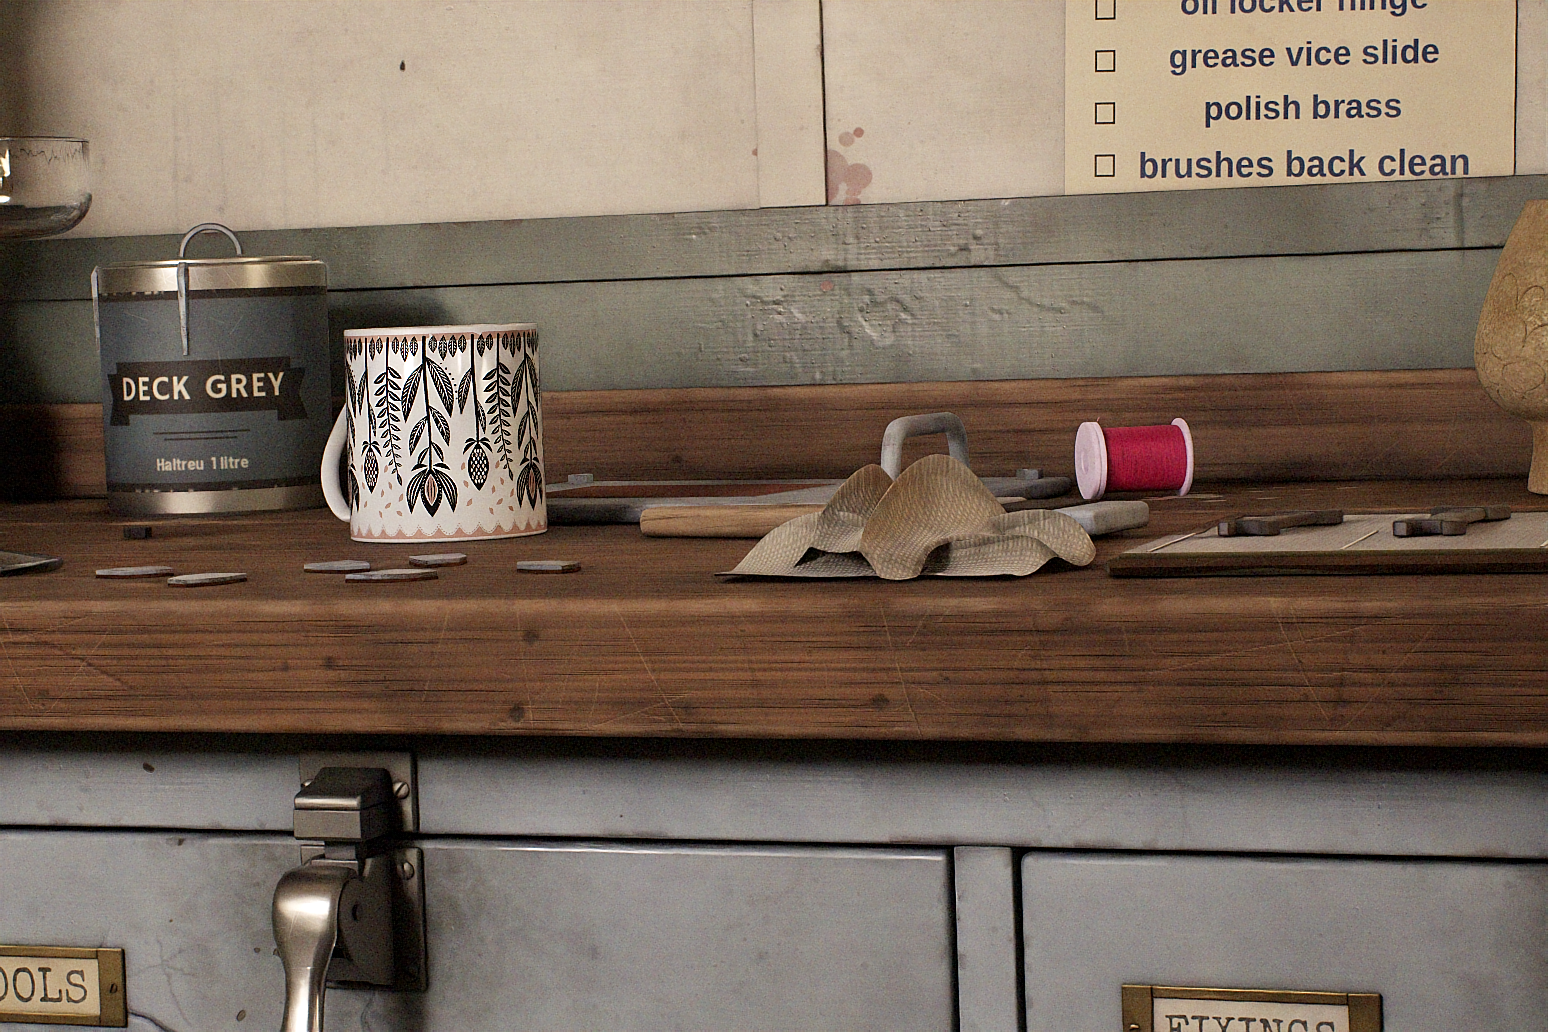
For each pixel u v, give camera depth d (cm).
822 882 121.8
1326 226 169.9
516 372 151.1
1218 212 171.7
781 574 122.7
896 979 121.1
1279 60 170.4
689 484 171.1
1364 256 169.8
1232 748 116.5
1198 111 171.9
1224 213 171.6
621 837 124.4
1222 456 170.8
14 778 132.7
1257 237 171.1
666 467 180.8
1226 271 172.1
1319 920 115.9
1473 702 109.2
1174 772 117.3
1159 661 112.5
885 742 120.7
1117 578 119.9
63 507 185.5
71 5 193.1
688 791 123.3
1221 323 172.4
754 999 123.0
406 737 126.9
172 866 130.6
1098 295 174.4
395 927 127.3
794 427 178.2
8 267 195.1
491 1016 126.5
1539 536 121.2
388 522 150.4
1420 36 168.0
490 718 120.7
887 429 157.2
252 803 129.3
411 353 149.5
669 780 123.5
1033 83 174.8
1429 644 109.5
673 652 118.2
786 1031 122.7
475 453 149.9
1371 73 168.9
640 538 148.2
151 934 131.1
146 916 131.1
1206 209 171.9
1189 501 158.2
